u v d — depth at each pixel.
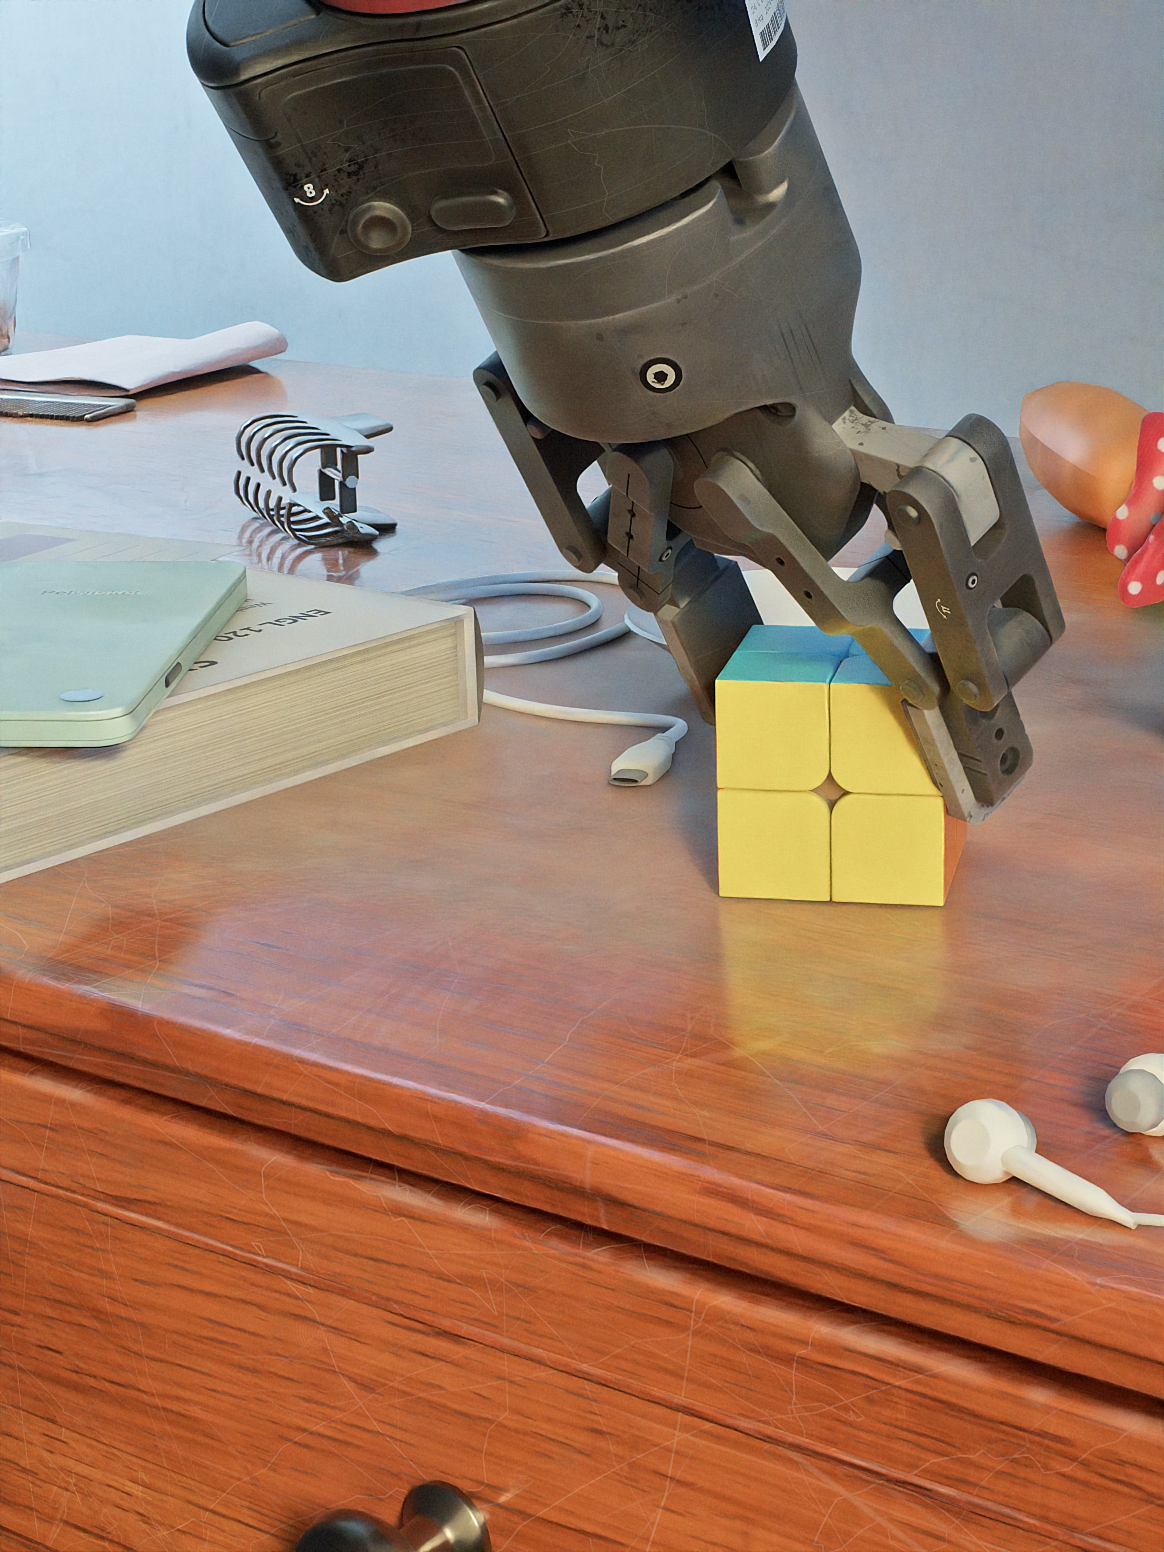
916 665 0.663
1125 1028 0.631
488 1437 0.636
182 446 1.255
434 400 1.338
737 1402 0.592
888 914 0.700
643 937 0.690
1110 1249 0.535
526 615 0.972
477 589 0.994
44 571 0.859
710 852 0.745
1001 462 0.626
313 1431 0.669
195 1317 0.684
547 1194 0.602
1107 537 0.766
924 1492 0.567
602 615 0.970
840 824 0.701
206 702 0.783
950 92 1.316
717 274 0.607
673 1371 0.600
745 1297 0.586
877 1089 0.605
